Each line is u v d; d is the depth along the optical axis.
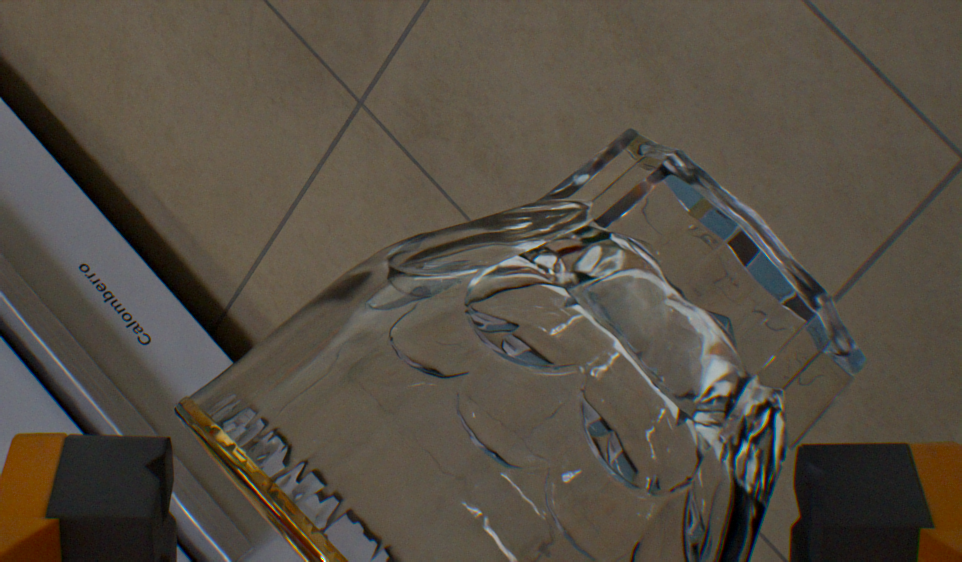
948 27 1.471
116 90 1.988
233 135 1.916
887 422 1.603
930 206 1.523
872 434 1.614
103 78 1.993
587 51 1.657
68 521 0.227
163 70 1.942
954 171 1.503
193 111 1.936
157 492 0.231
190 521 1.789
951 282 1.533
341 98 1.825
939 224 1.524
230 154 1.926
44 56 2.032
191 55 1.915
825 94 1.545
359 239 1.865
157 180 1.994
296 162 1.880
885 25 1.499
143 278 1.946
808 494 0.234
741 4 1.562
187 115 1.943
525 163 1.729
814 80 1.546
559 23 1.664
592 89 1.666
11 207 1.939
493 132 1.738
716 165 1.620
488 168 1.753
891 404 1.596
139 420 1.820
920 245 1.538
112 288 1.928
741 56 1.576
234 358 2.010
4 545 0.222
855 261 1.575
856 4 1.507
